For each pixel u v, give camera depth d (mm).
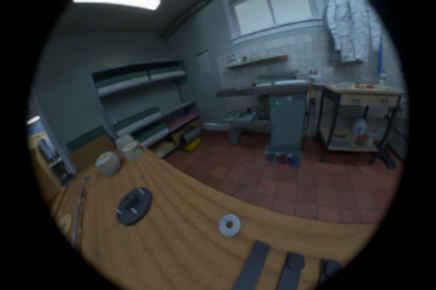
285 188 844
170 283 56
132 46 1504
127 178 309
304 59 1023
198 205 198
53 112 560
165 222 162
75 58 725
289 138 1124
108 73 1048
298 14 829
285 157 1139
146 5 915
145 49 1745
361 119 672
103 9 599
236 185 1058
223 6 1171
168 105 2393
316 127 1277
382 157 444
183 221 164
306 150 1179
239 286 51
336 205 470
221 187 1076
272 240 104
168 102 2388
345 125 979
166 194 235
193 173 1370
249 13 1147
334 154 915
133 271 60
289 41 1022
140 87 1625
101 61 1101
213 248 112
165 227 152
